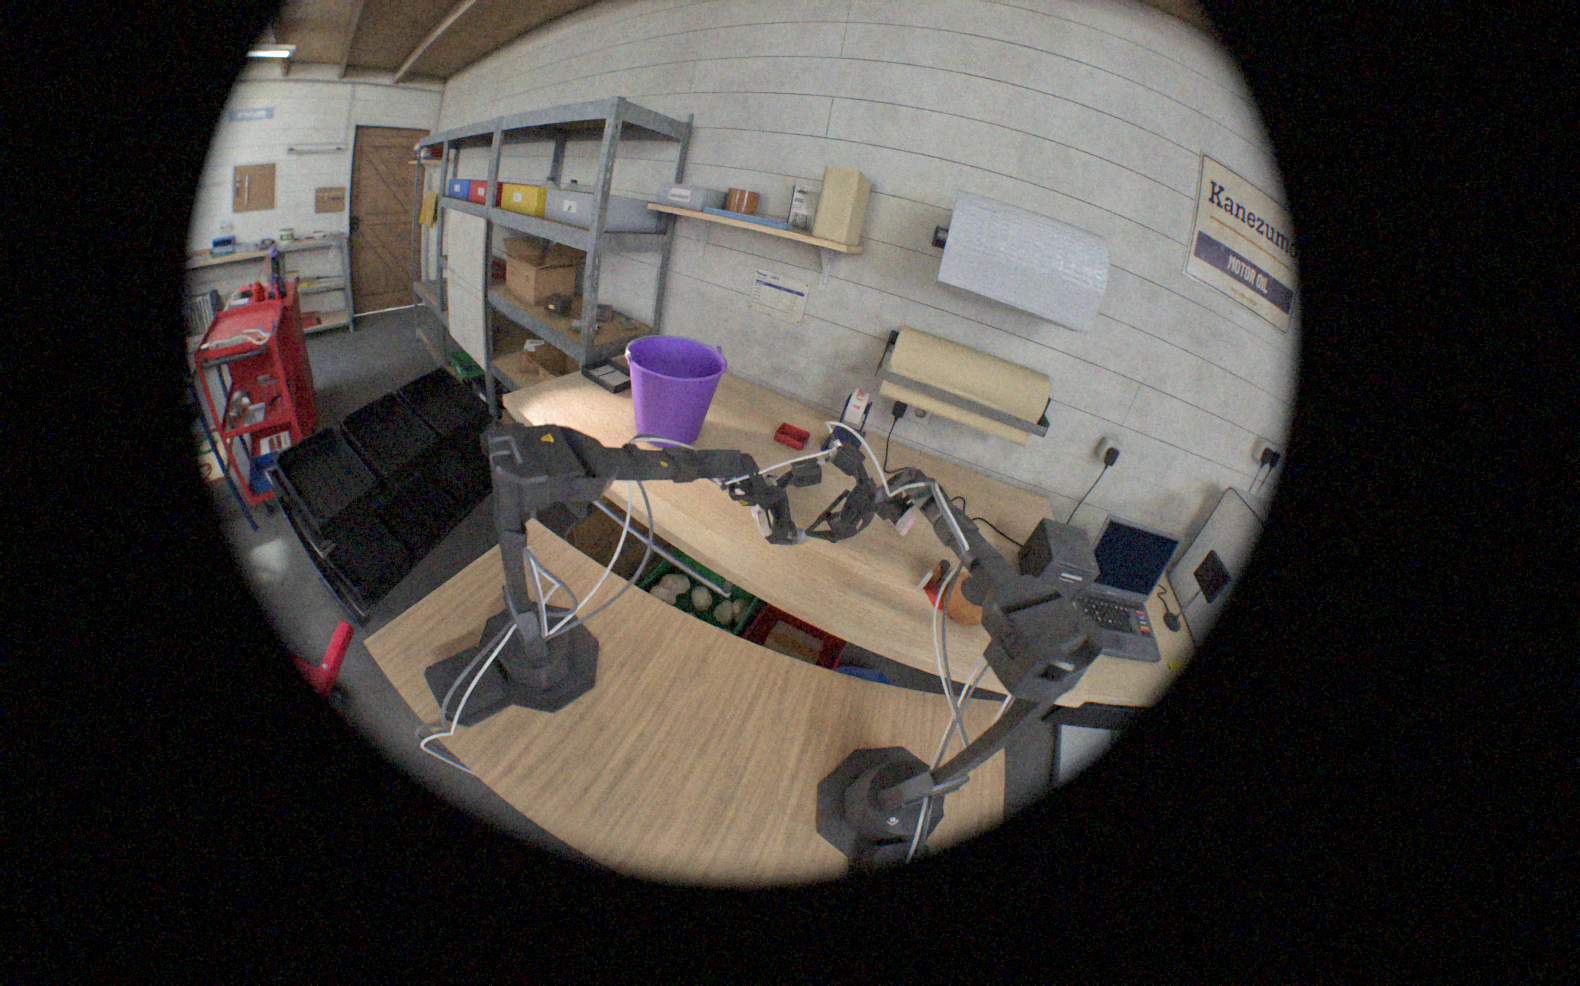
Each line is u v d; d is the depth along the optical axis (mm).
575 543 1095
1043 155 797
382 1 1025
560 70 1720
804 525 753
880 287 1119
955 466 1051
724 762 313
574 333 1362
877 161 1053
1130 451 747
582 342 1263
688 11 1271
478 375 2190
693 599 1287
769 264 1295
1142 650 364
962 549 334
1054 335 866
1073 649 170
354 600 656
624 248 1277
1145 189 641
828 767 309
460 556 1155
